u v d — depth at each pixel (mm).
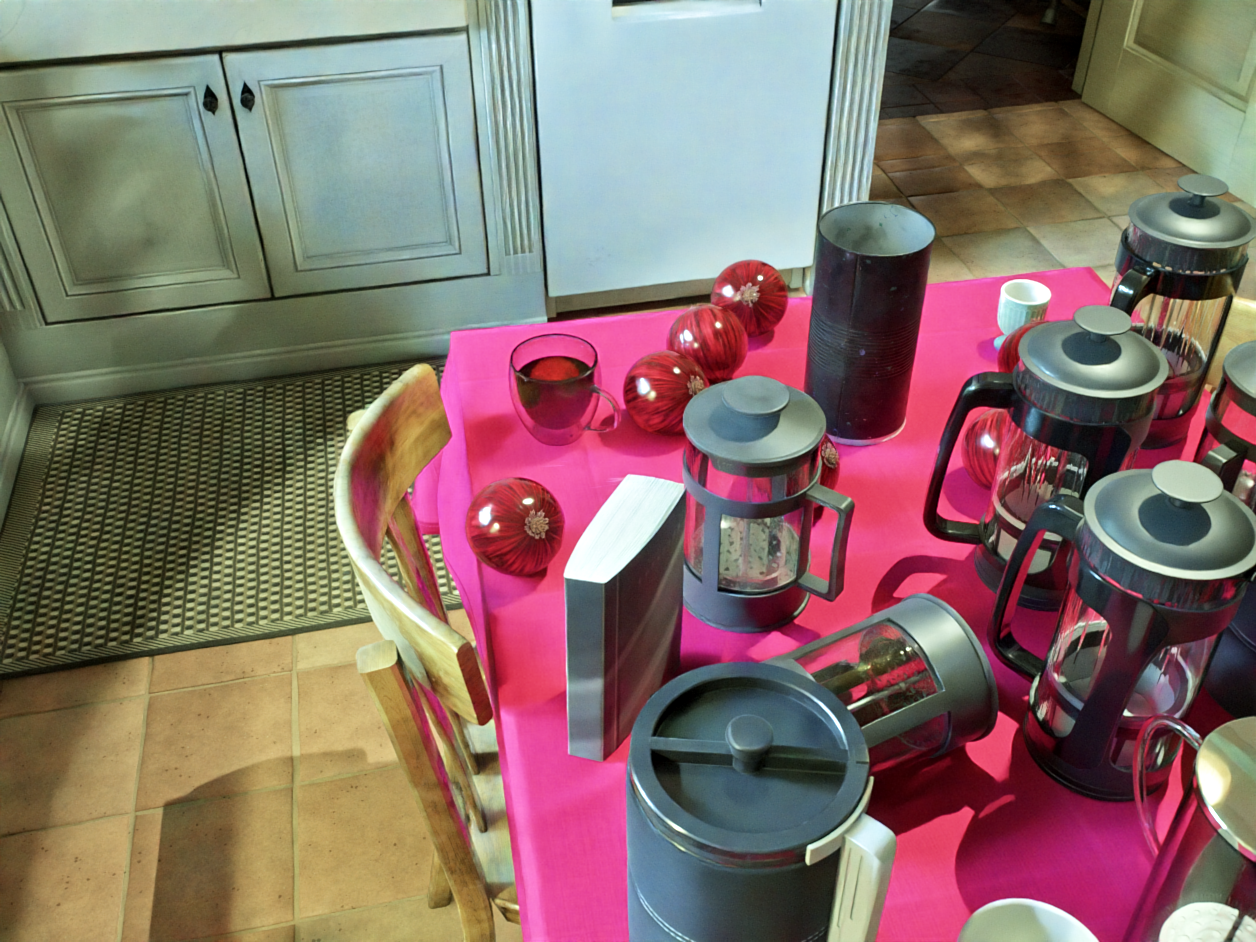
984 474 1072
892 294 1066
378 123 2362
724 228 2649
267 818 1749
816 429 901
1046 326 931
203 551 2181
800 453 880
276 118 2314
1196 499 723
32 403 2527
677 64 2407
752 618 969
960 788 859
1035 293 1267
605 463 1148
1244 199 3176
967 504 1097
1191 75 3285
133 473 2357
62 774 1814
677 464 1146
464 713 937
